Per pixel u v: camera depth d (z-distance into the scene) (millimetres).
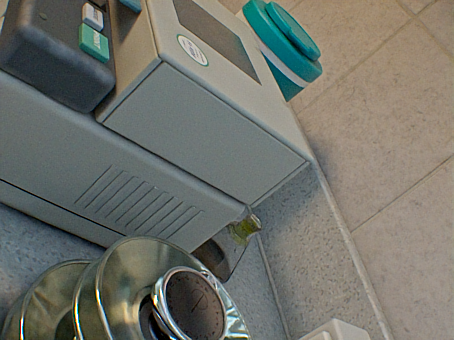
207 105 328
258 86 395
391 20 658
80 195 357
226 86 338
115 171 349
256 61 441
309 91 712
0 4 344
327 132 657
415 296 482
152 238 325
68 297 325
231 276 531
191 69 310
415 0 642
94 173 346
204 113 331
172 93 315
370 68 651
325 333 378
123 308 278
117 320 265
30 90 291
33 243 357
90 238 391
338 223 556
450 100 546
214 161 363
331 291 524
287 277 572
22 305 308
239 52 416
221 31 417
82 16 318
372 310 482
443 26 592
